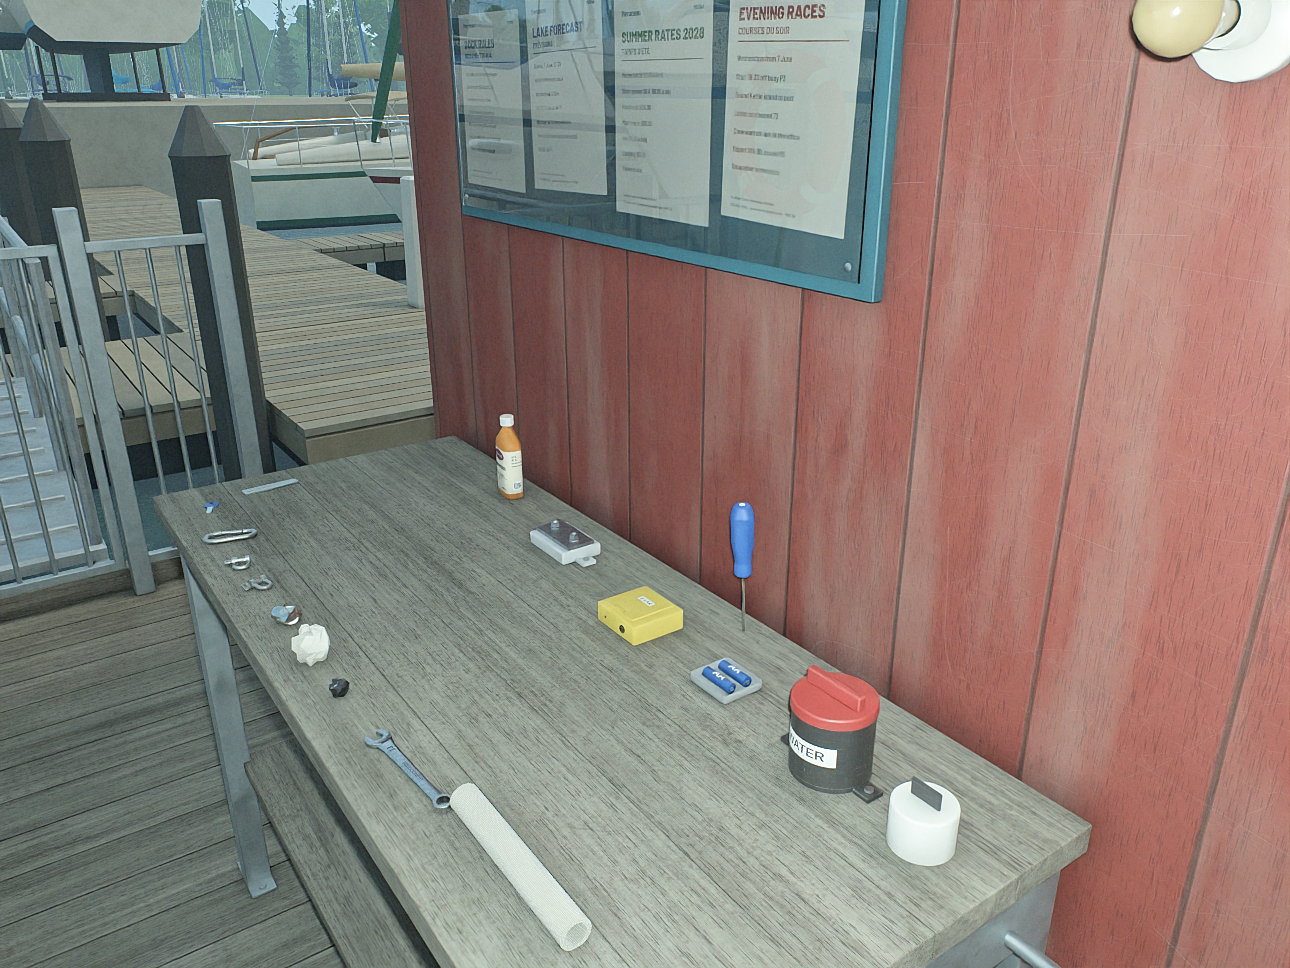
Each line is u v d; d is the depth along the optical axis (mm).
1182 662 912
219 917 2035
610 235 1493
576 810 1028
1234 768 893
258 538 1651
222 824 2293
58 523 3564
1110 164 867
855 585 1247
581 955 856
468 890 925
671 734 1148
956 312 1033
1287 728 847
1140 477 907
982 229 986
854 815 1020
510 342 1878
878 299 1104
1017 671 1069
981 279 1000
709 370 1396
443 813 1022
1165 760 947
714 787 1061
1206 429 849
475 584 1497
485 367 1991
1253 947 915
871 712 1029
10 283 4487
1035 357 969
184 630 3115
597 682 1249
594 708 1197
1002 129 945
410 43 1953
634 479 1621
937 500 1108
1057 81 890
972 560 1086
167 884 2120
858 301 1141
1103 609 967
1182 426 865
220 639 1911
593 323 1621
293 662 1294
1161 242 846
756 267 1243
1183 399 859
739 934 877
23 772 2469
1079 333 925
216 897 2086
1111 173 868
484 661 1298
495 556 1586
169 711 2710
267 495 1826
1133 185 855
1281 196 764
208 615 1883
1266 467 815
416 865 955
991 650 1091
